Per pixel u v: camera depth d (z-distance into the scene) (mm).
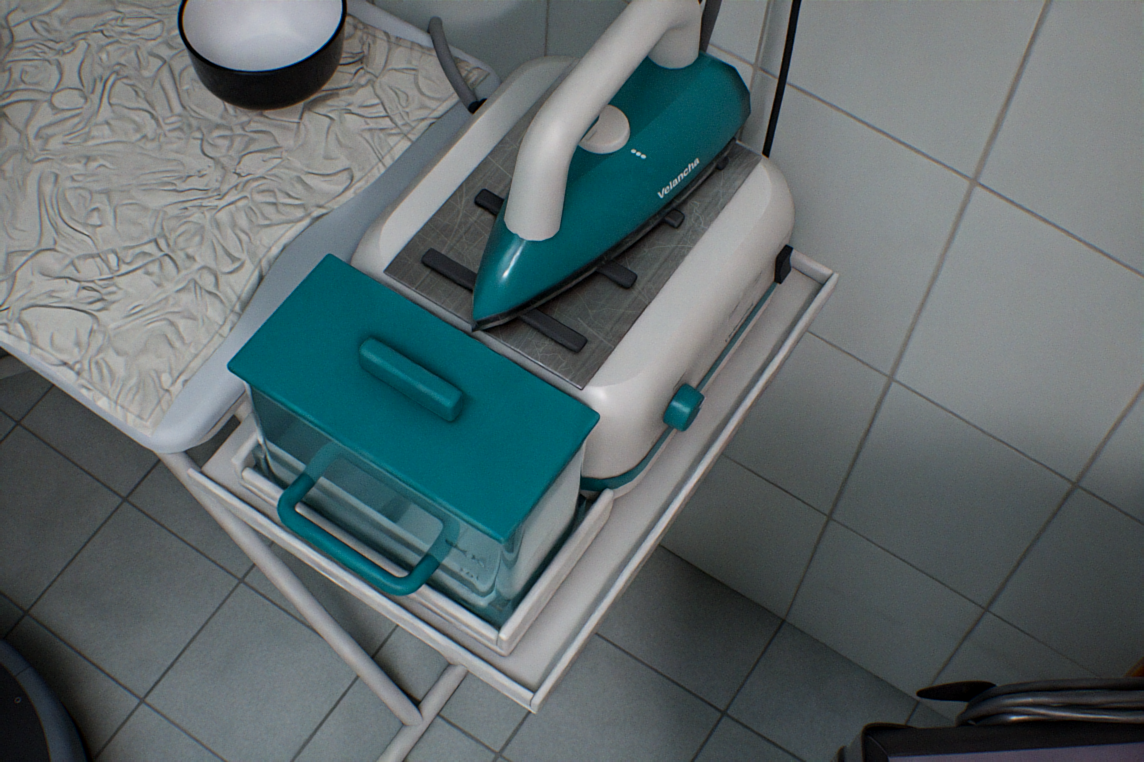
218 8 1209
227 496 1063
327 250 1142
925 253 1303
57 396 2092
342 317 967
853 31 1161
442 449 924
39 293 1110
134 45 1236
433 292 1010
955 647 1775
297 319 965
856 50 1174
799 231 1381
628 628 1965
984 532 1563
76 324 1098
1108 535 1442
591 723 1899
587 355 991
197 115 1201
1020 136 1140
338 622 1949
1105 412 1314
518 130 1082
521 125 1084
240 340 1099
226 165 1177
